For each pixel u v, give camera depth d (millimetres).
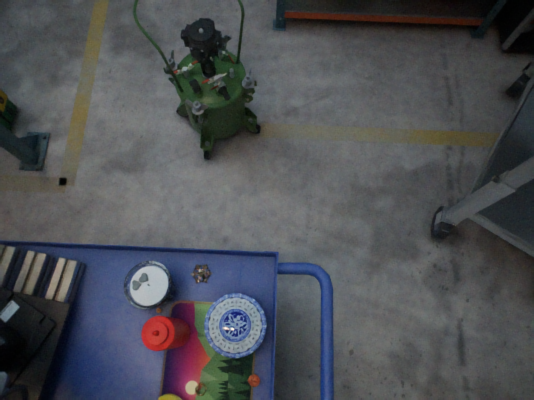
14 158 1837
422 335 1627
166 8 2078
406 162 1841
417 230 1751
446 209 1627
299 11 1938
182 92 1529
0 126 1562
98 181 1807
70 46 2009
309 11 1935
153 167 1828
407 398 1561
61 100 1923
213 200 1785
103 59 1989
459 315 1650
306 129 1885
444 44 2024
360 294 1672
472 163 1841
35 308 808
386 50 2012
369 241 1736
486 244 1735
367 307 1657
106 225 1750
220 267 882
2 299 806
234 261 886
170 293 800
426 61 1995
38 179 1808
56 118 1896
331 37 2032
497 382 1579
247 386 811
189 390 809
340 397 1560
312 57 1998
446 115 1910
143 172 1821
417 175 1823
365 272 1698
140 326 846
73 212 1766
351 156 1848
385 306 1659
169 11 2073
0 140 1591
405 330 1632
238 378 816
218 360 825
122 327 845
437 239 1740
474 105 1926
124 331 843
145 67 1977
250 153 1850
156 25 2048
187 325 832
